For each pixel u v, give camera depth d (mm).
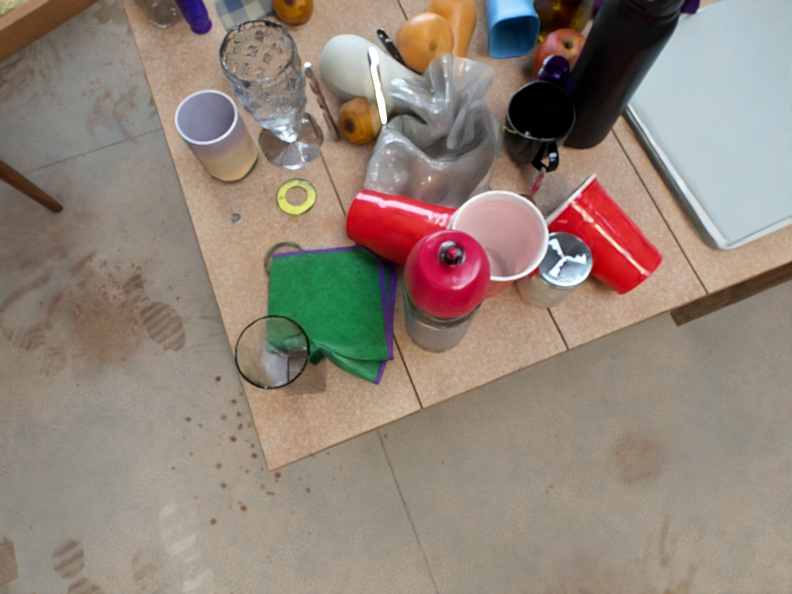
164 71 690
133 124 1593
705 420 1335
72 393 1371
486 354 582
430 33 594
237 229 627
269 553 1260
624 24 474
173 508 1291
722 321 1405
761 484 1292
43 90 1629
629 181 639
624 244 539
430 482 1300
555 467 1307
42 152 1569
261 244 622
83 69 1649
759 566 1242
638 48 484
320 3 718
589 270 517
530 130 647
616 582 1235
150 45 702
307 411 567
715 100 646
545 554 1253
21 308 1436
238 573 1249
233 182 645
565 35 619
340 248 615
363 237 570
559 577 1239
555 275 517
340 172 647
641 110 644
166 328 1416
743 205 607
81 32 1687
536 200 633
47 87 1631
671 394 1353
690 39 671
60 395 1370
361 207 562
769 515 1272
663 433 1327
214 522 1280
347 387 574
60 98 1620
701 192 612
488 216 541
